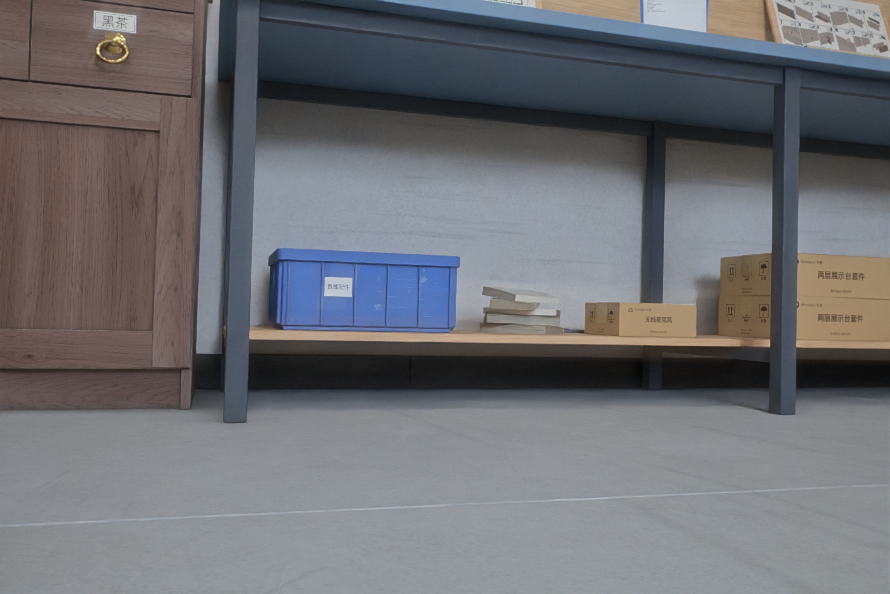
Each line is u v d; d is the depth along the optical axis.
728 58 1.704
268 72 1.889
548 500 0.870
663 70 1.670
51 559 0.625
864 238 2.544
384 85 1.973
